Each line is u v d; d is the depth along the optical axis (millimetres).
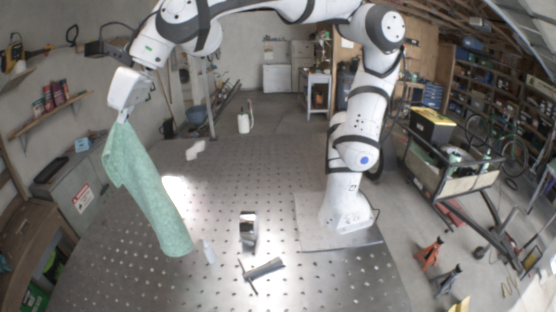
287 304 470
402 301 419
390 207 1776
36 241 412
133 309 398
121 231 664
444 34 4176
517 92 2114
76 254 506
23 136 558
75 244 710
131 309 395
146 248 612
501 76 2514
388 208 1768
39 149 765
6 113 393
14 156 504
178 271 549
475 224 1002
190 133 2590
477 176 1160
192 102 5502
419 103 2566
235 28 5319
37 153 744
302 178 982
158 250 612
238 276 551
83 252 527
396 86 4022
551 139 1044
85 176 986
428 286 1000
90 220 980
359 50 3626
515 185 1651
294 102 4952
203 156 1199
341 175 600
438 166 1542
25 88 544
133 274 508
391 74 421
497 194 1619
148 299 442
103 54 294
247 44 5615
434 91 3606
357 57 3664
